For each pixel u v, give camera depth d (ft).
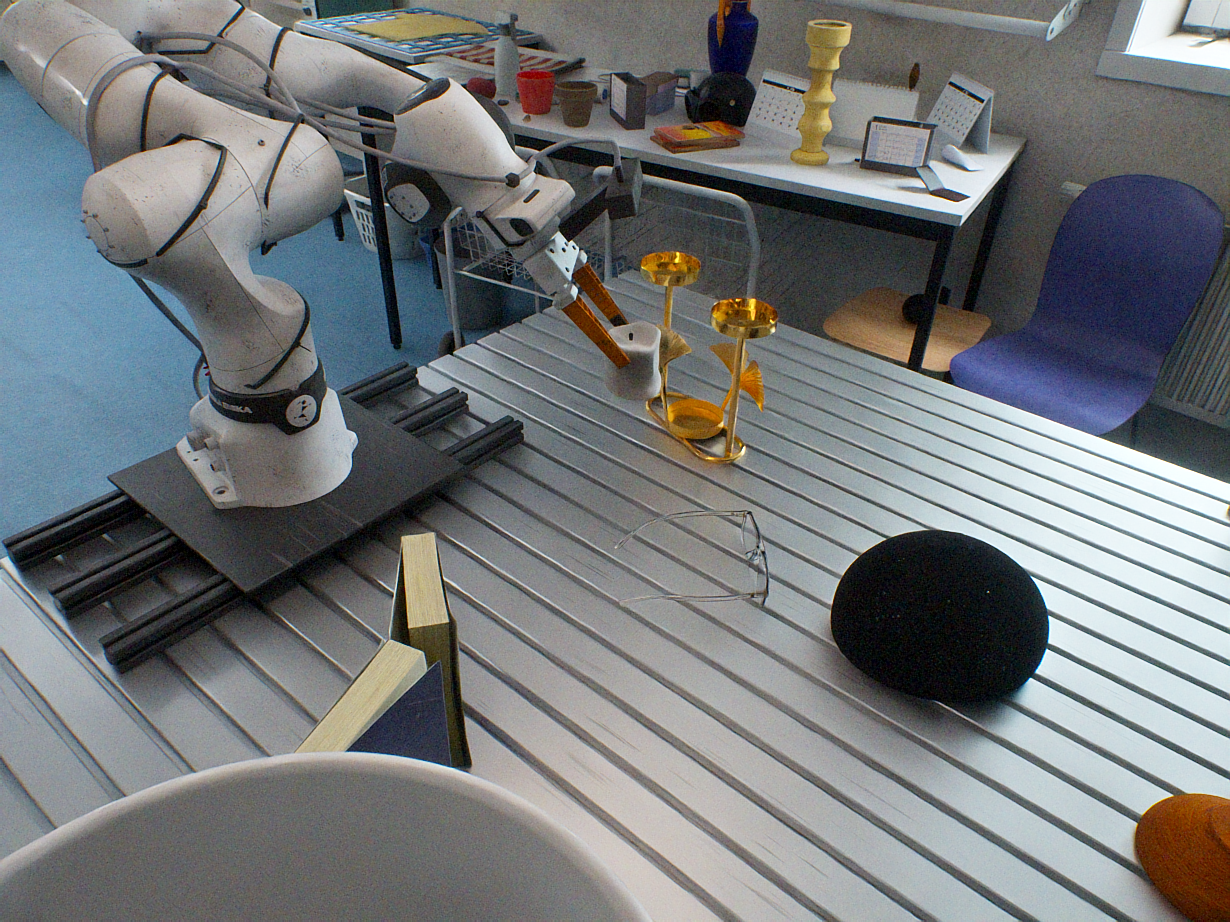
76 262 12.045
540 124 7.963
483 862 1.244
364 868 1.319
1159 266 7.186
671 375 4.473
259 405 3.140
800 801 2.539
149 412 9.150
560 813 2.487
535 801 2.515
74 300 11.136
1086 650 3.042
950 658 2.731
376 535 3.448
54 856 1.105
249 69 3.331
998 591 2.736
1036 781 2.617
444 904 1.341
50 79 2.871
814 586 3.256
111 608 3.129
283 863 1.293
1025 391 7.037
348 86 3.536
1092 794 2.613
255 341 3.017
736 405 3.731
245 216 2.791
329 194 3.037
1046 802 2.562
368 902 1.366
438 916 1.364
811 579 3.286
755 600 3.193
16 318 10.706
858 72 8.788
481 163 3.133
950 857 2.417
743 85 7.958
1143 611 3.203
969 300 8.812
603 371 4.486
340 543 3.342
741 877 2.352
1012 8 7.662
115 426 8.928
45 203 13.739
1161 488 3.809
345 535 3.240
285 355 3.099
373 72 3.515
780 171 7.072
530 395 4.280
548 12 11.142
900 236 9.197
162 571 3.219
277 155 2.867
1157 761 2.688
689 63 10.056
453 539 3.415
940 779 2.612
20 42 2.908
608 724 2.734
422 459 3.626
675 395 4.283
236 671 2.865
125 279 11.668
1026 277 8.509
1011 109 7.991
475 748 2.651
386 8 12.800
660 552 3.422
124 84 2.828
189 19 3.332
